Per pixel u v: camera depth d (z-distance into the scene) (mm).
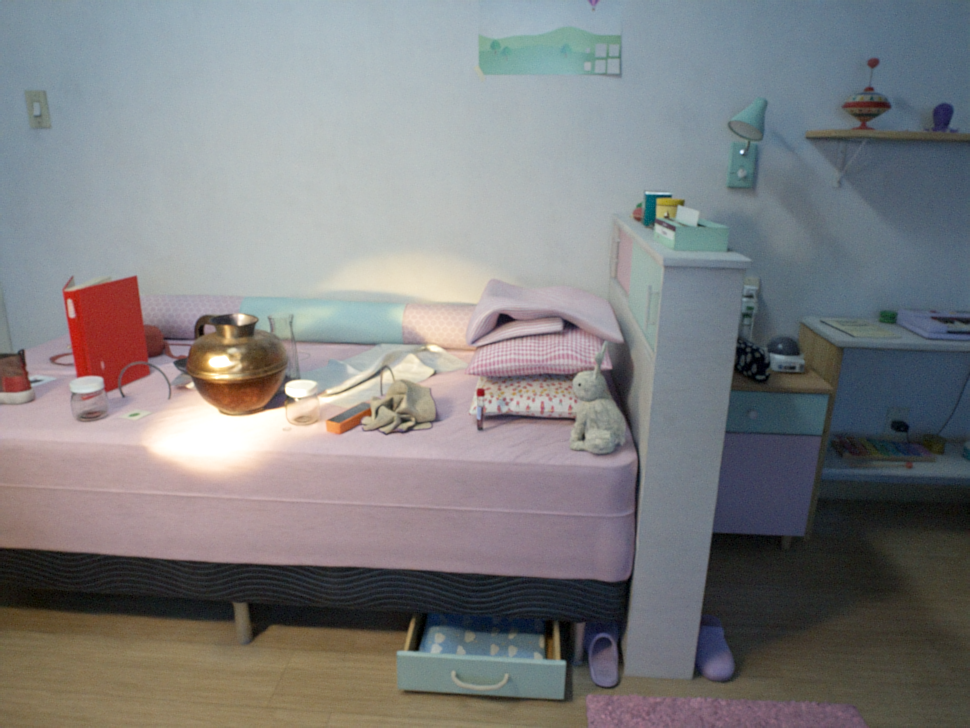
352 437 1604
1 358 1754
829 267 2316
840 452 2288
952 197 2224
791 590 2010
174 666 1668
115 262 2467
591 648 1712
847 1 2077
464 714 1547
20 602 1883
